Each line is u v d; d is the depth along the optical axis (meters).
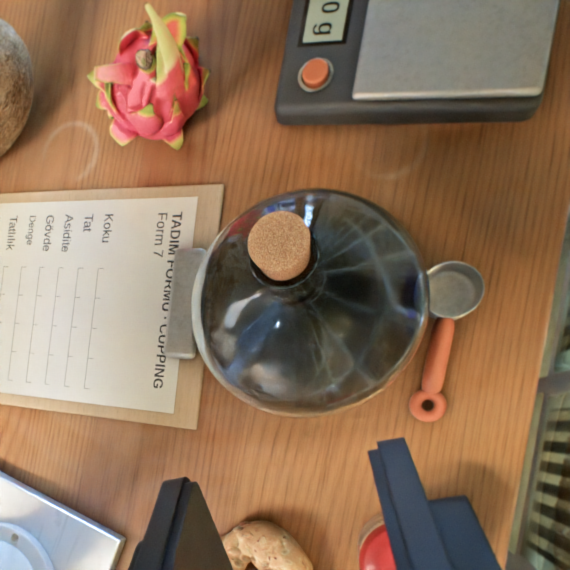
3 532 0.503
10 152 0.561
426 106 0.389
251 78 0.472
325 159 0.444
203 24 0.492
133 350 0.490
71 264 0.520
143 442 0.486
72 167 0.533
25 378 0.530
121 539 0.476
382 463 0.093
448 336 0.384
